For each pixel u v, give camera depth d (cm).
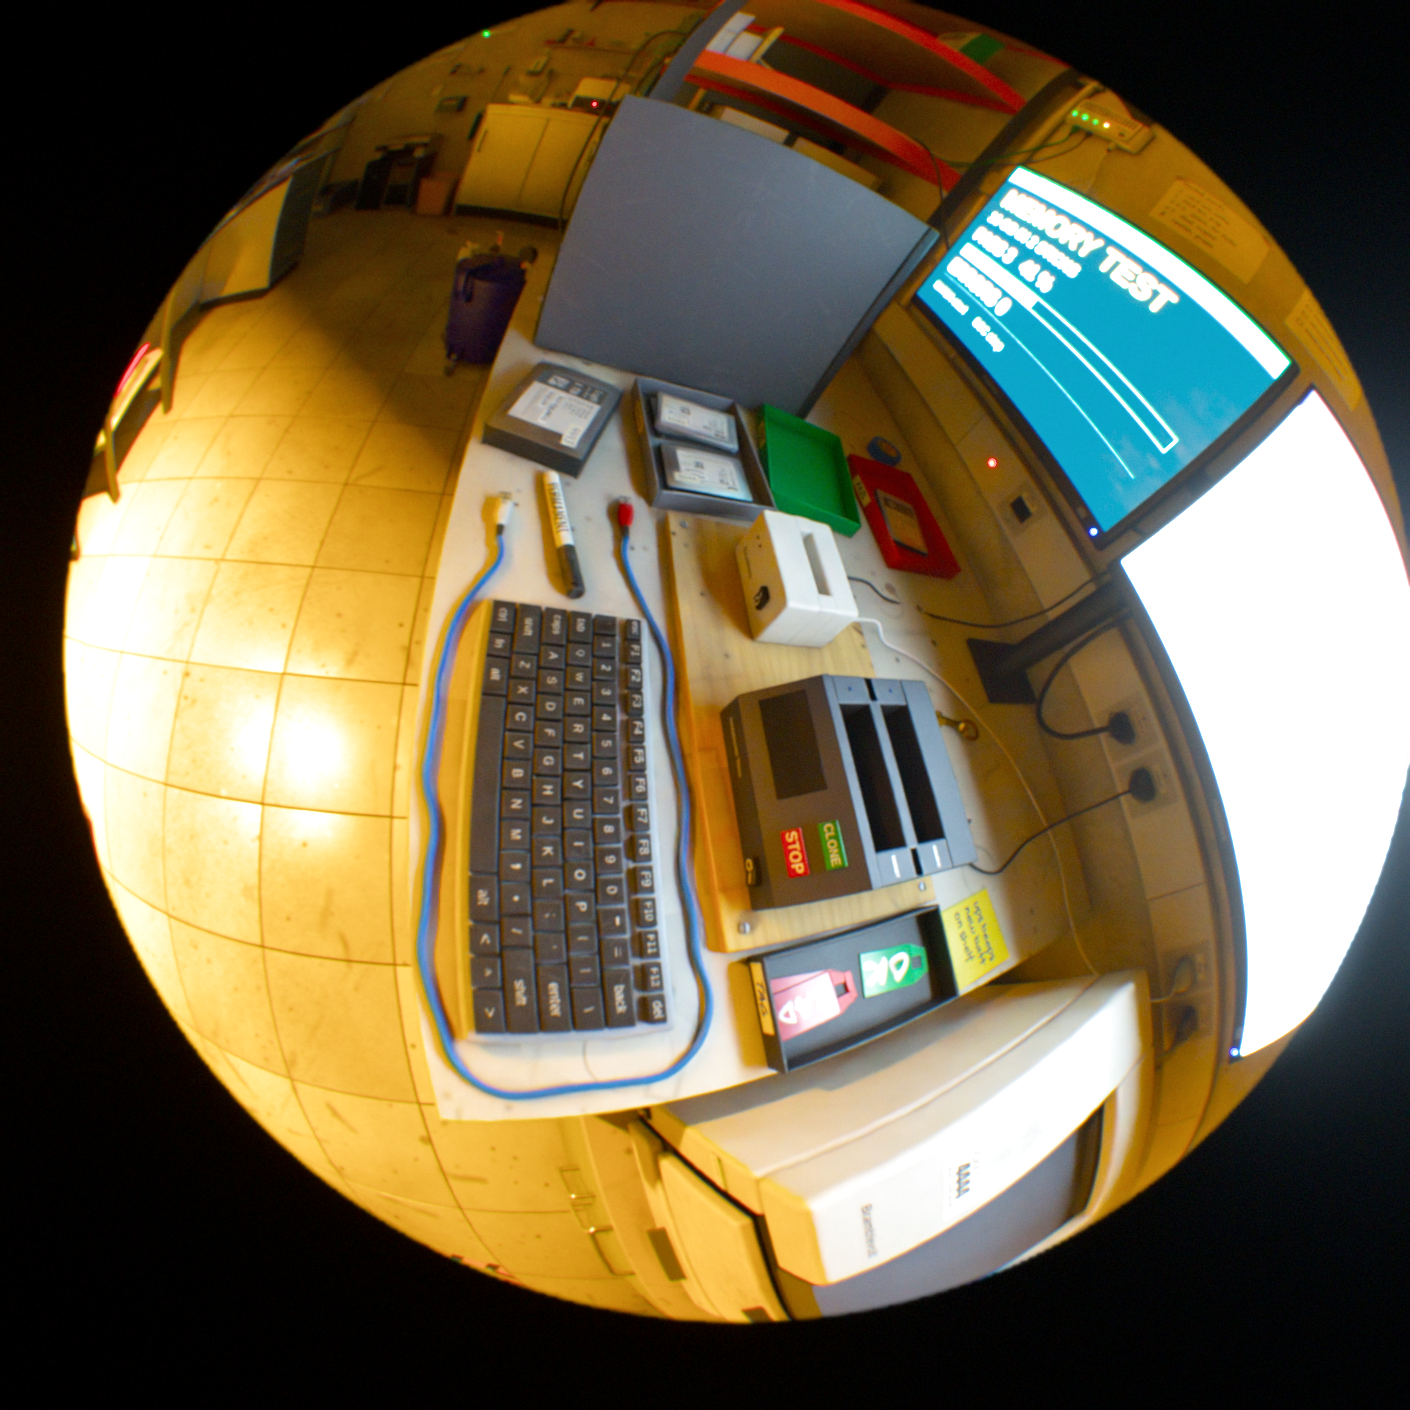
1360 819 13.8
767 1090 31.1
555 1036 22.8
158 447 79.3
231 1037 39.8
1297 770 21.4
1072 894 48.3
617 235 42.5
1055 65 28.5
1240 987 20.1
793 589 40.2
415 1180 44.4
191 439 89.0
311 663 90.4
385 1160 44.3
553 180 220.7
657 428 53.1
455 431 139.6
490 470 41.7
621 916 27.6
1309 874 17.8
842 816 30.9
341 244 164.5
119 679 56.2
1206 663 30.0
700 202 40.2
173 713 65.9
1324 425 17.1
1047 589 59.0
